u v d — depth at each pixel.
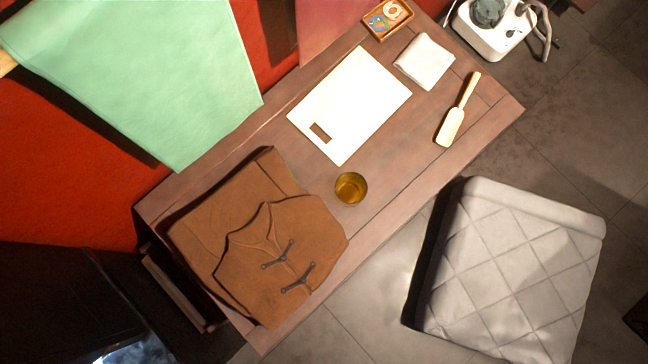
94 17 0.489
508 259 1.688
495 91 1.246
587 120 2.043
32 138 0.731
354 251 1.180
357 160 1.218
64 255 1.067
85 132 0.818
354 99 1.240
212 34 0.684
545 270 1.699
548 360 1.667
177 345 1.226
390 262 1.948
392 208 1.197
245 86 0.904
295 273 1.087
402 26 1.272
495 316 1.665
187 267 1.175
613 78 2.073
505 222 1.700
